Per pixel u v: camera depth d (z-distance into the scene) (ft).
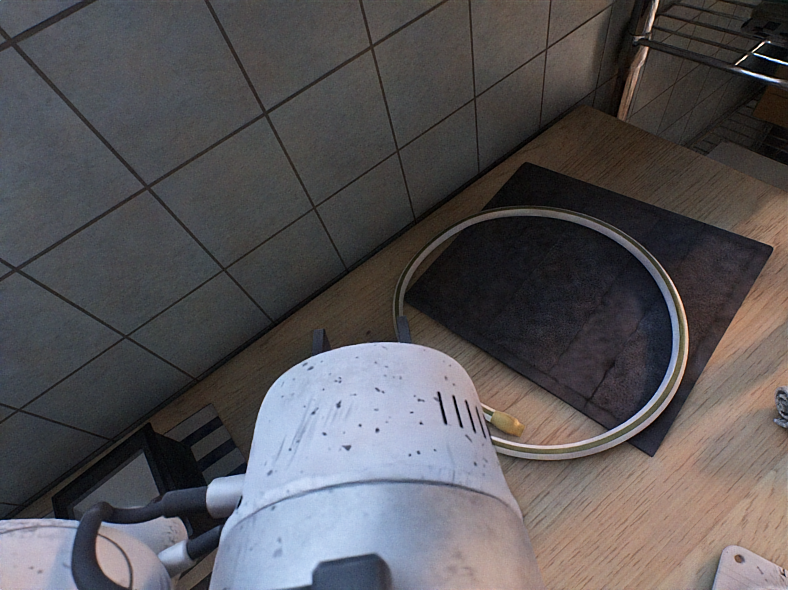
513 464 1.089
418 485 0.275
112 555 0.321
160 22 0.800
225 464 1.264
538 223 1.457
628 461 1.034
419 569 0.236
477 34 1.243
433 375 0.409
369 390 0.384
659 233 1.329
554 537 0.987
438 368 0.421
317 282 1.515
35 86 0.754
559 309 1.271
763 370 1.071
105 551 0.321
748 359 1.092
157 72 0.846
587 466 1.048
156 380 1.360
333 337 1.420
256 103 0.997
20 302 0.968
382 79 1.153
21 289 0.952
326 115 1.123
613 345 1.177
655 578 0.908
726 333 1.139
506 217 1.503
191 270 1.179
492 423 1.131
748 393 1.052
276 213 1.226
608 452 1.054
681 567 0.908
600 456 1.053
